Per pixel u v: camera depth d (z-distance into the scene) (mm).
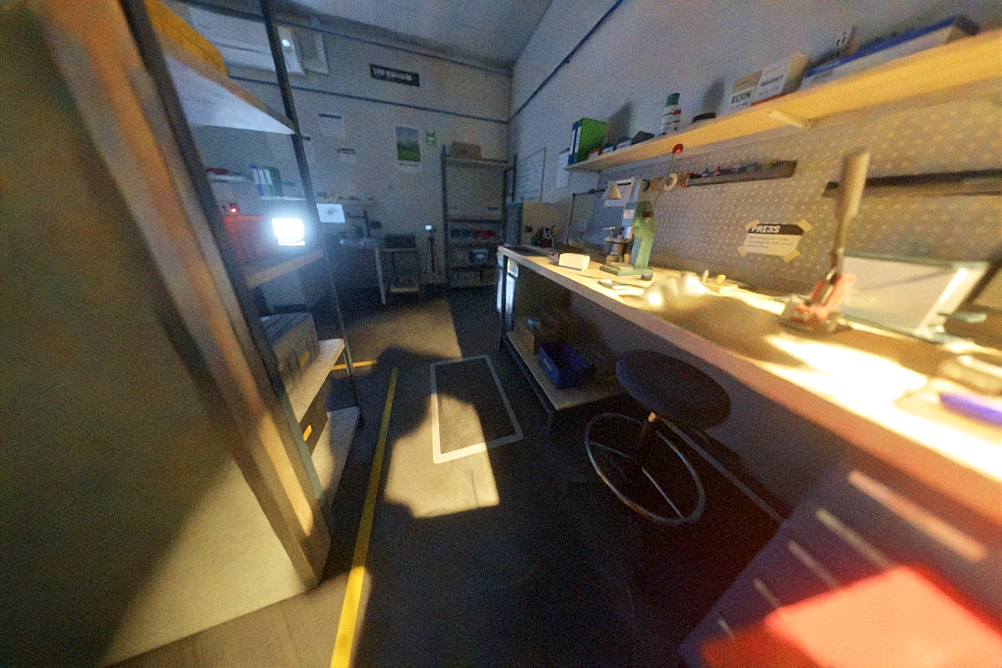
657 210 1246
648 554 848
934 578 246
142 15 360
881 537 301
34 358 353
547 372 1455
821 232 730
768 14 820
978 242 519
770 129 837
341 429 1143
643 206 900
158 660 611
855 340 485
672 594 758
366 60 2601
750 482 921
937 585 241
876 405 305
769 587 413
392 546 842
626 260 1259
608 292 736
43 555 455
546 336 1672
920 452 259
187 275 406
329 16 2324
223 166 2544
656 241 1264
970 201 524
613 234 1582
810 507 359
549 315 1862
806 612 221
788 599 389
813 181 753
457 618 697
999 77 497
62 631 524
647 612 721
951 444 253
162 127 378
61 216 313
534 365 1559
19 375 354
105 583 516
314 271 2645
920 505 275
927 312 500
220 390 451
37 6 258
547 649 653
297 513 664
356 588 744
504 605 724
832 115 708
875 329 542
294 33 2364
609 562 824
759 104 695
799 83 709
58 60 270
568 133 1983
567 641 666
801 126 747
